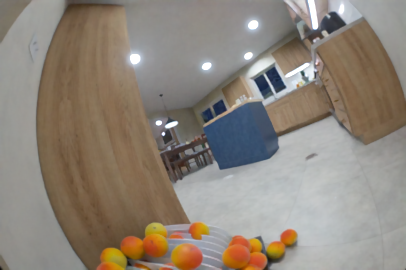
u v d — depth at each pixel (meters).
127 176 0.561
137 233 0.476
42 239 0.113
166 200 0.632
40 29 0.210
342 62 0.600
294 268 0.233
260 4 1.672
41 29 0.220
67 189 0.358
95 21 0.646
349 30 0.449
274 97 3.566
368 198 0.249
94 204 0.416
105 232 0.390
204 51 2.744
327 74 0.822
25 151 0.202
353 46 0.480
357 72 0.527
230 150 2.280
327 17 0.565
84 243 0.301
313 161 0.973
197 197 1.478
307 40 1.885
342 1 0.390
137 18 1.343
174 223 0.603
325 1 0.612
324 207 0.431
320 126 1.957
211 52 2.866
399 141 0.239
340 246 0.188
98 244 0.341
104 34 0.682
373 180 0.293
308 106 2.551
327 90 1.259
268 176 1.222
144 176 0.612
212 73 3.915
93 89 0.569
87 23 0.596
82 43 0.559
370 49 0.368
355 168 0.486
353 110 0.623
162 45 2.102
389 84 0.314
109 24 0.726
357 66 0.512
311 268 0.191
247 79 4.164
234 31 2.342
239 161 2.182
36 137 0.311
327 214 0.378
